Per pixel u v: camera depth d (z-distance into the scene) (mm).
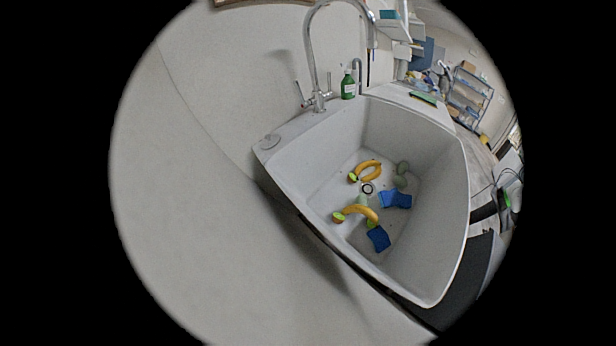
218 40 82
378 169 499
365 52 400
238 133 278
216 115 202
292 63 256
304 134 309
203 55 84
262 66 209
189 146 100
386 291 343
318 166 440
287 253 168
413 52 688
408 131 379
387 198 359
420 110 340
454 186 166
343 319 60
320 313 61
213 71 130
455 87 1015
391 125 433
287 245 202
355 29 258
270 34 150
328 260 350
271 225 226
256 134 326
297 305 60
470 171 714
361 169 527
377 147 580
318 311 63
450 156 239
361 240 359
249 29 107
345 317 65
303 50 242
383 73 664
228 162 259
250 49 153
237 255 72
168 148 53
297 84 254
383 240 318
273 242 164
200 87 130
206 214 74
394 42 485
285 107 345
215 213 89
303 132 306
